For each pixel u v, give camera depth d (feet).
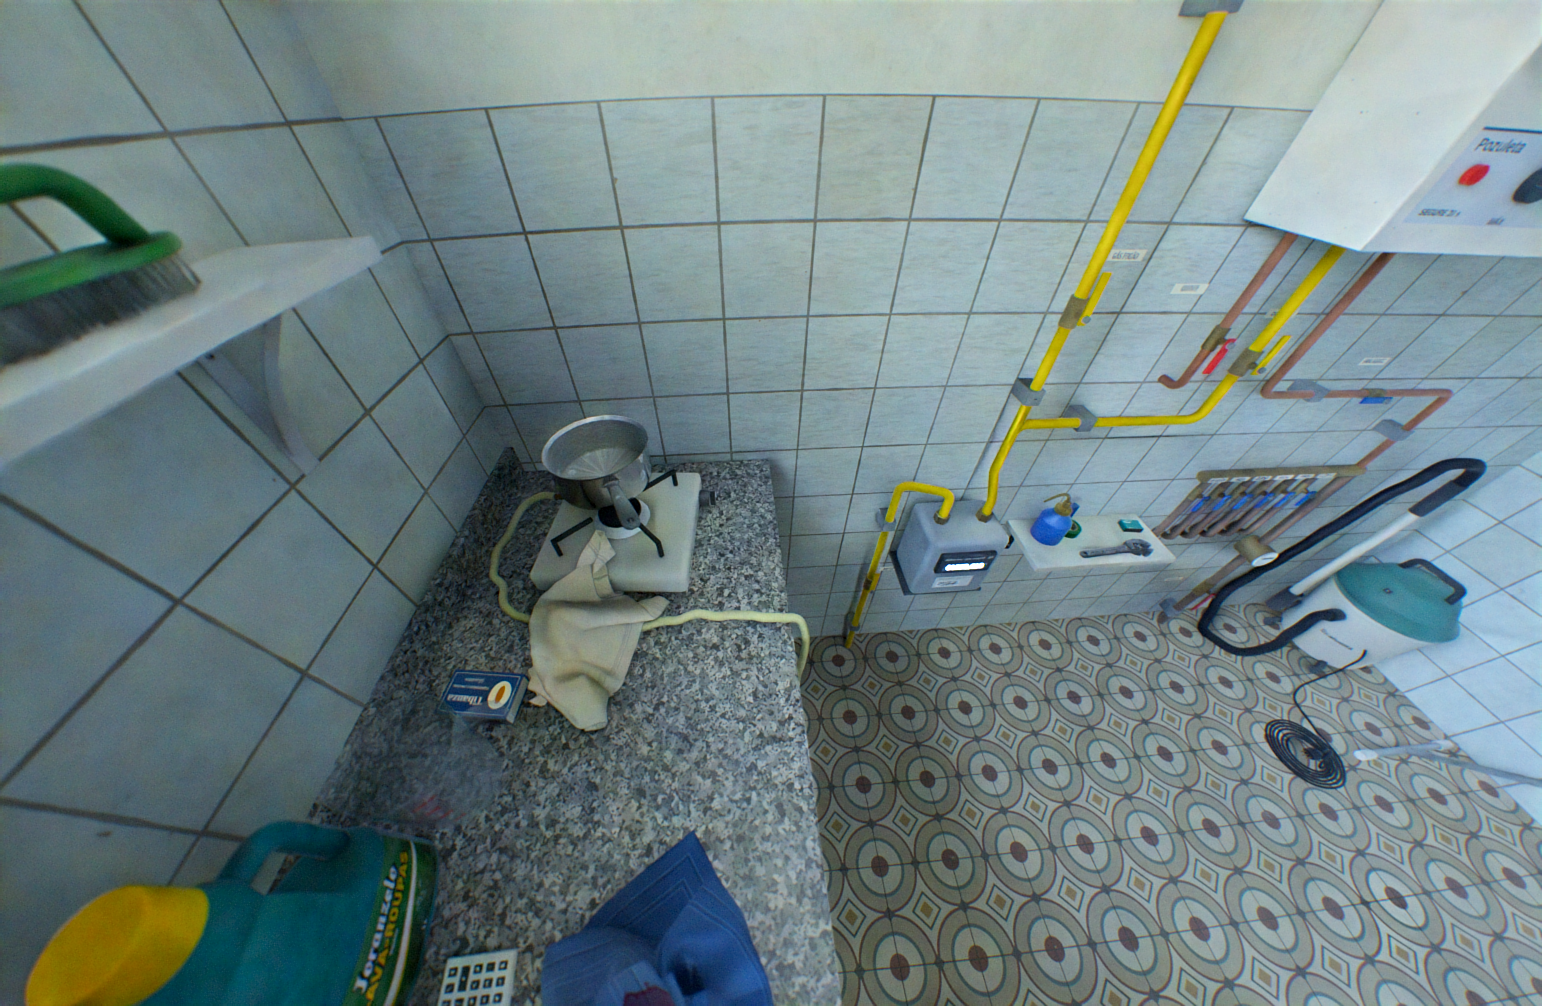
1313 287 2.237
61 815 0.881
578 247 2.122
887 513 3.484
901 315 2.468
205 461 1.208
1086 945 3.244
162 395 1.109
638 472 2.346
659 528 2.423
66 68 0.915
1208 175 1.993
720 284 2.297
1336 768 4.022
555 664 1.930
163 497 1.105
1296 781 3.975
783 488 3.427
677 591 2.270
